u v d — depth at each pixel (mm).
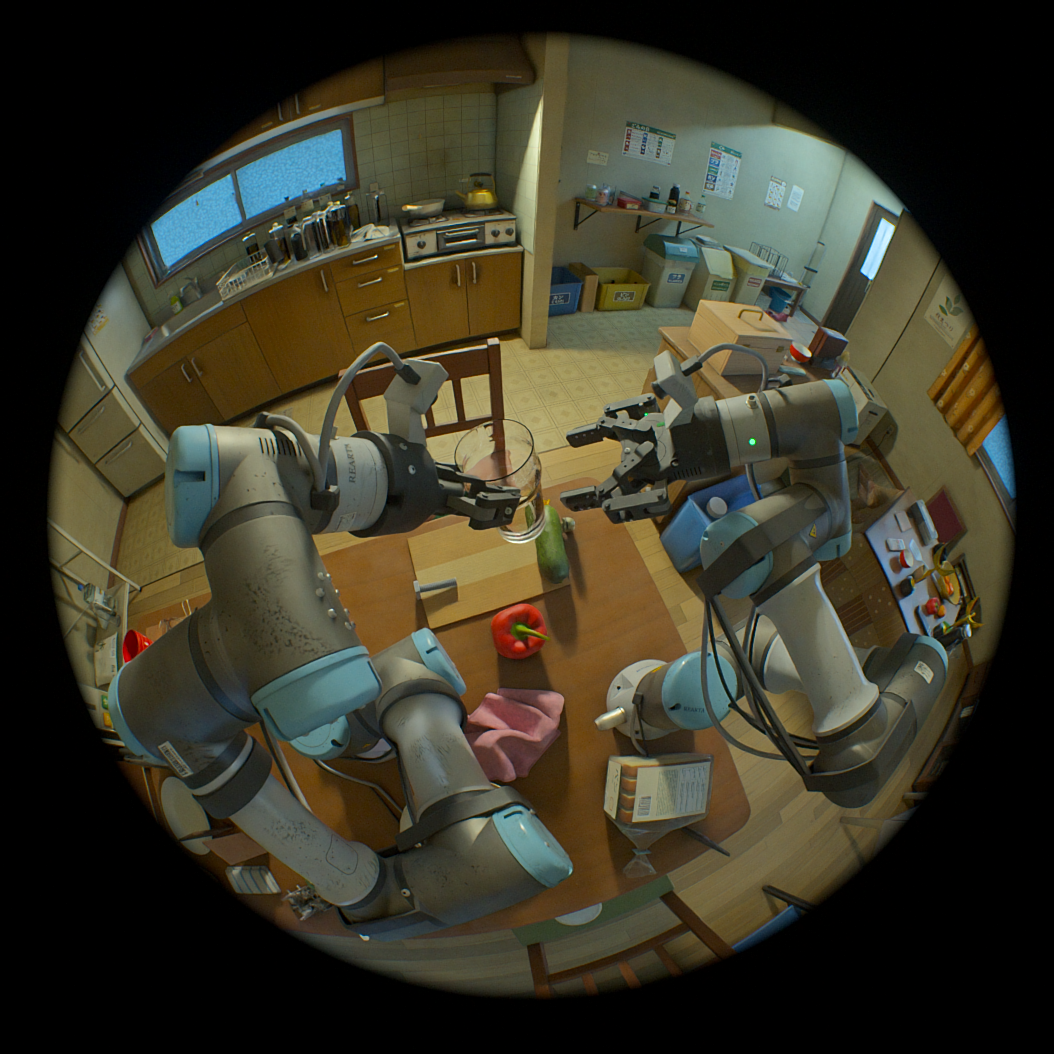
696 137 1333
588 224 1976
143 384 1069
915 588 865
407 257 1434
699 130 1270
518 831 169
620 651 553
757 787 918
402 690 305
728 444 283
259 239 1219
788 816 819
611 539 653
